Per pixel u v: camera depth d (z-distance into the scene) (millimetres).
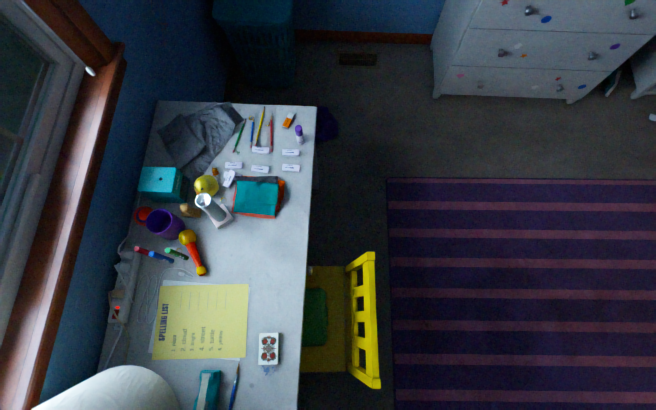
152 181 1075
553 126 2095
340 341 1328
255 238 1140
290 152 1218
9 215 814
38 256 860
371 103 2143
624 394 1665
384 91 2168
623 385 1677
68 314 917
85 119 974
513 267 1844
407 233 1899
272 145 1235
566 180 1990
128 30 1120
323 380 1686
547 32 1599
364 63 2339
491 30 1603
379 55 2247
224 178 1202
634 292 1806
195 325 1058
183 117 1252
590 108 2132
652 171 2008
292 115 1262
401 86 2179
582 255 1863
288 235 1142
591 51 1696
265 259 1119
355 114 2120
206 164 1215
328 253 1869
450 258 1858
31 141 871
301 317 1067
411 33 2200
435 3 1986
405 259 1857
